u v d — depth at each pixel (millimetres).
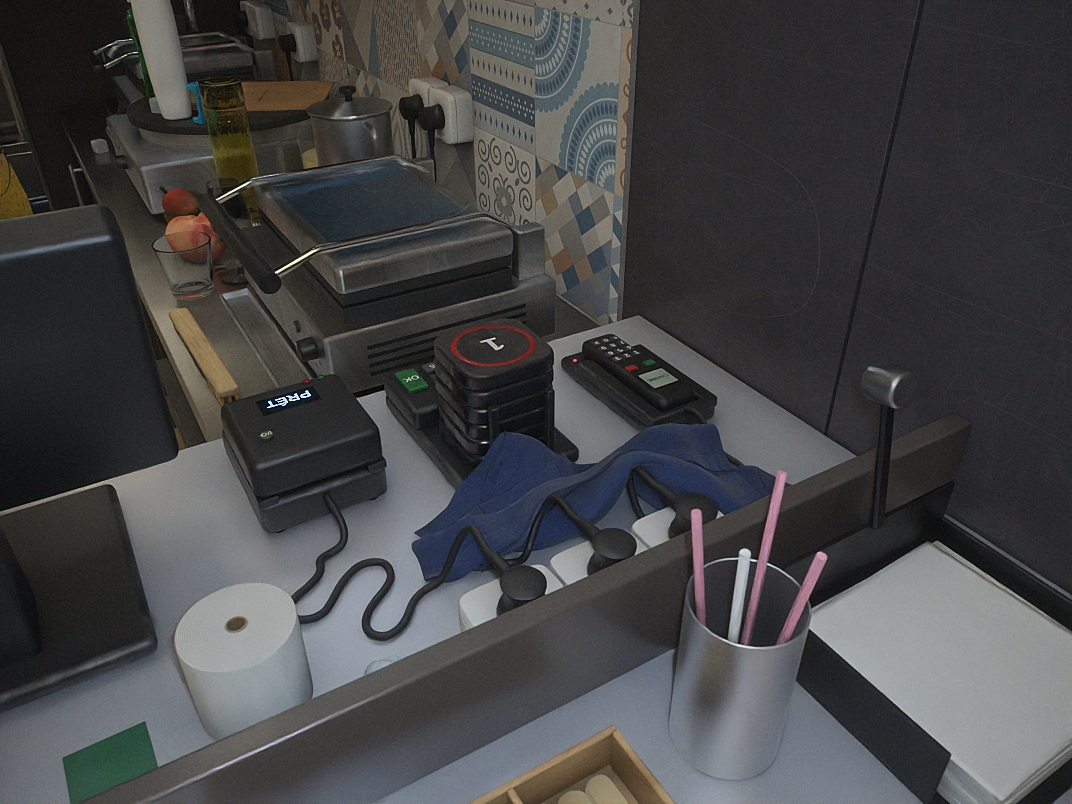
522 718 584
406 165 1284
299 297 1062
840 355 843
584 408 933
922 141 698
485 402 757
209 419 1009
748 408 931
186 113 1604
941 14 653
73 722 596
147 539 757
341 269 964
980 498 748
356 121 1343
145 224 1555
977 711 553
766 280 903
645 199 1047
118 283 562
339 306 1000
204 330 1201
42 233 523
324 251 975
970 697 562
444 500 801
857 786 551
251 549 745
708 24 869
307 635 662
